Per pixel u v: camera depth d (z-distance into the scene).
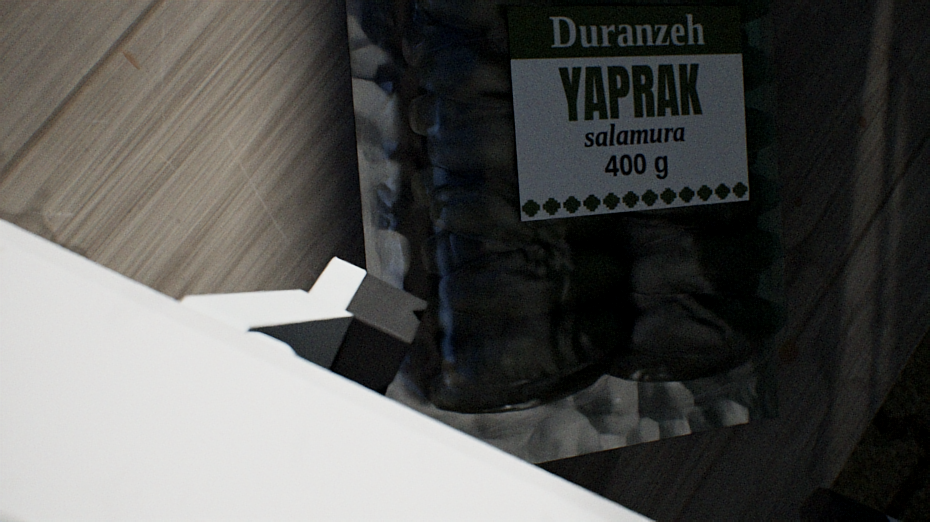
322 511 0.089
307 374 0.106
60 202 0.296
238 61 0.314
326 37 0.324
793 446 0.405
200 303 0.125
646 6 0.330
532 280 0.319
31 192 0.293
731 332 0.350
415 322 0.148
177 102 0.307
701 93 0.340
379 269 0.334
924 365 1.281
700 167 0.341
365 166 0.330
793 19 0.396
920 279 0.427
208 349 0.102
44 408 0.085
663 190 0.336
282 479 0.090
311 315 0.135
